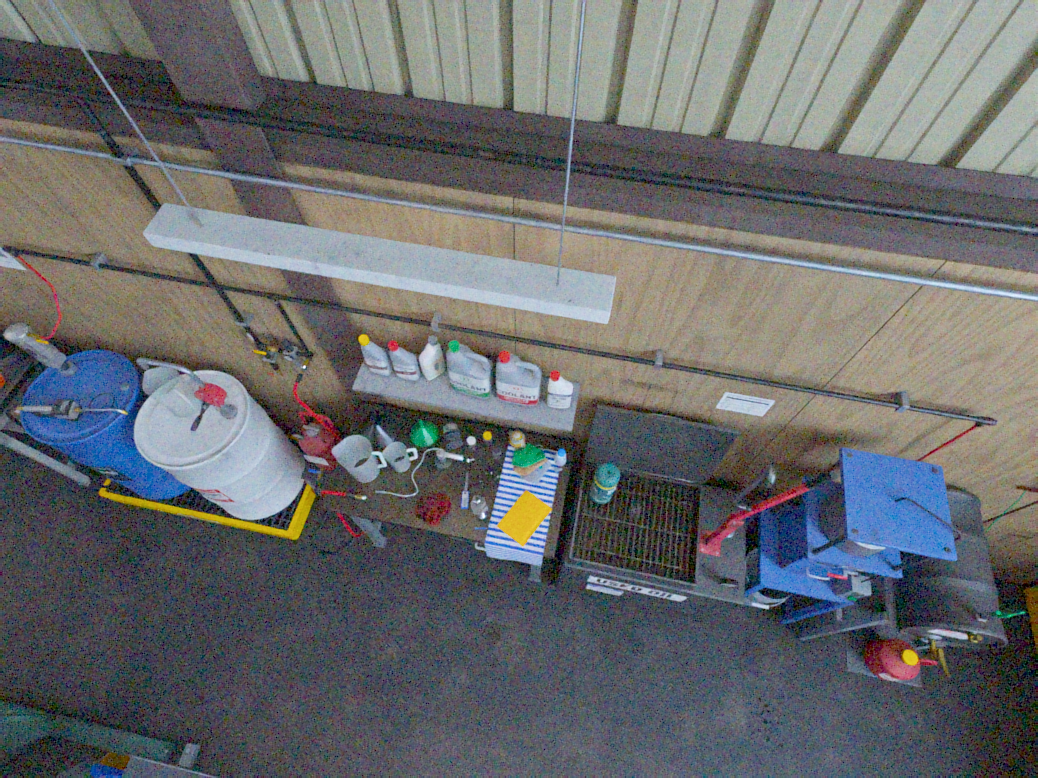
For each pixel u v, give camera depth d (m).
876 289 1.682
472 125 1.706
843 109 1.476
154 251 2.313
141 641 3.345
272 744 3.095
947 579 2.384
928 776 3.027
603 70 1.486
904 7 1.262
